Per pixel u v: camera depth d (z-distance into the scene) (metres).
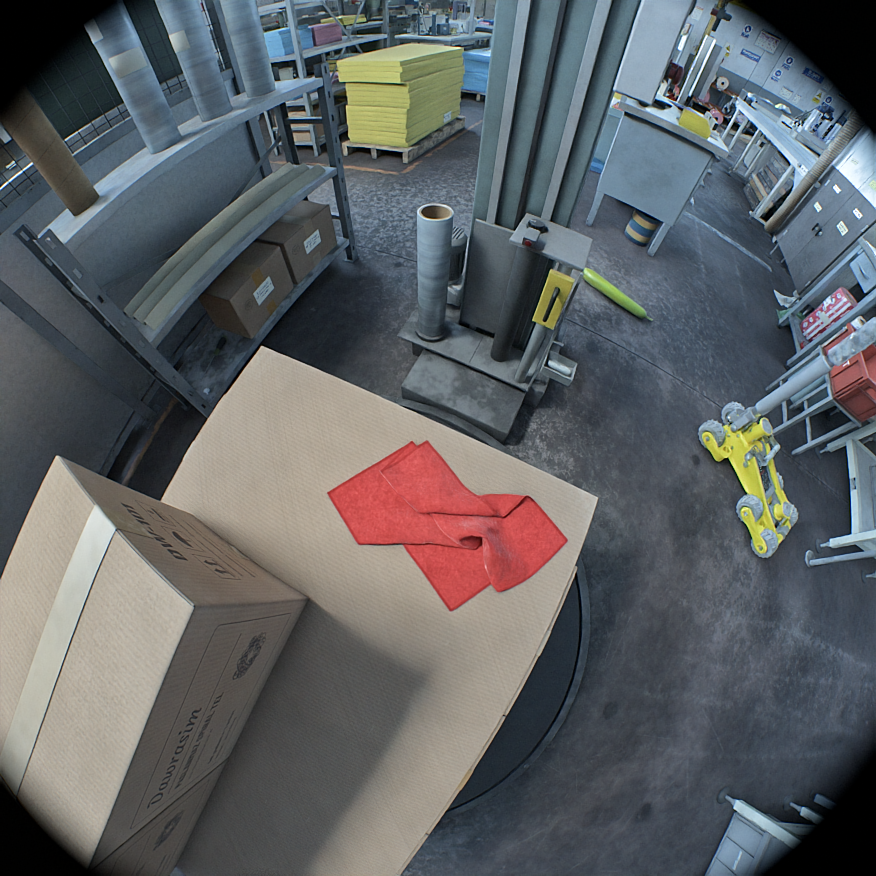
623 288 1.621
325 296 1.539
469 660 0.534
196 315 1.333
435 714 0.497
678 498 1.217
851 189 0.978
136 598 0.237
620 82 0.364
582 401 1.360
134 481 1.206
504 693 0.510
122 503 0.340
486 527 0.584
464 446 0.671
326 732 0.475
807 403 1.259
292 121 0.948
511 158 0.648
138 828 0.192
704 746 0.825
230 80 0.749
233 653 0.342
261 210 0.976
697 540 1.153
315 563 0.589
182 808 0.293
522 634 0.549
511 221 0.821
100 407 1.014
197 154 0.863
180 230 1.012
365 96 1.655
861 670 0.826
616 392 1.381
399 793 0.432
